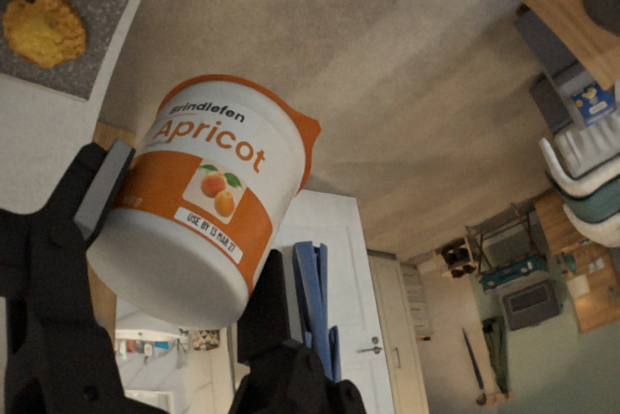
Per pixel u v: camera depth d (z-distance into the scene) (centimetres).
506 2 119.8
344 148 197.7
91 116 31.2
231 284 9.0
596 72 51.8
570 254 268.7
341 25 127.8
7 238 5.1
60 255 5.6
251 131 11.4
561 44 102.8
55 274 5.3
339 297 203.0
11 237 5.2
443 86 162.2
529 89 158.9
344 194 243.1
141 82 137.0
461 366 339.7
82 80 29.0
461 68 152.5
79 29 23.3
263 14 119.5
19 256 5.2
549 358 271.2
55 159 27.0
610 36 44.2
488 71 154.9
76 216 6.5
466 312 354.1
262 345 10.4
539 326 289.0
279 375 9.5
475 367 322.3
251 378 10.1
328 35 131.4
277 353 10.0
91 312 5.5
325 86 155.4
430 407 350.7
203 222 8.8
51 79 27.8
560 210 265.5
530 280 299.8
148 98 145.5
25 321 5.7
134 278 9.7
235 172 10.2
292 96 158.4
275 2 115.7
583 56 48.4
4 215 5.3
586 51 47.4
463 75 156.5
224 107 11.5
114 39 36.9
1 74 25.2
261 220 10.6
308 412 7.7
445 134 196.4
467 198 273.9
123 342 209.6
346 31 130.6
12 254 5.1
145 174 9.2
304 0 116.5
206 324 10.8
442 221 308.0
